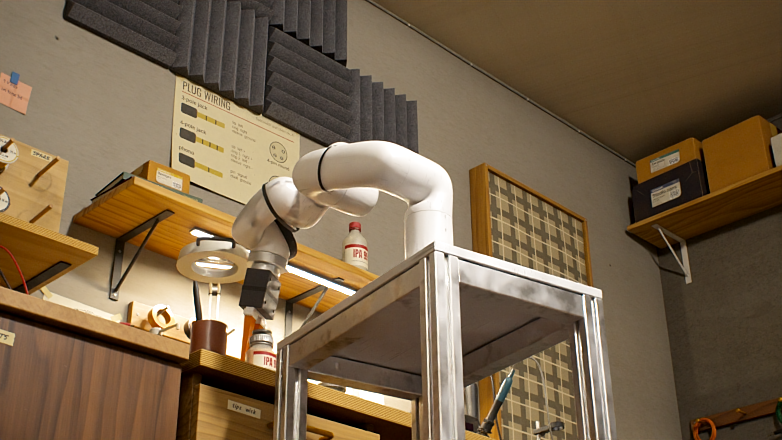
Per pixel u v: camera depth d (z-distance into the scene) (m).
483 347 1.845
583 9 3.685
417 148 3.462
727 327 4.112
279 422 1.797
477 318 1.747
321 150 1.936
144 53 2.814
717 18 3.733
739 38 3.832
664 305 4.343
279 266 2.163
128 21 2.794
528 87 4.081
